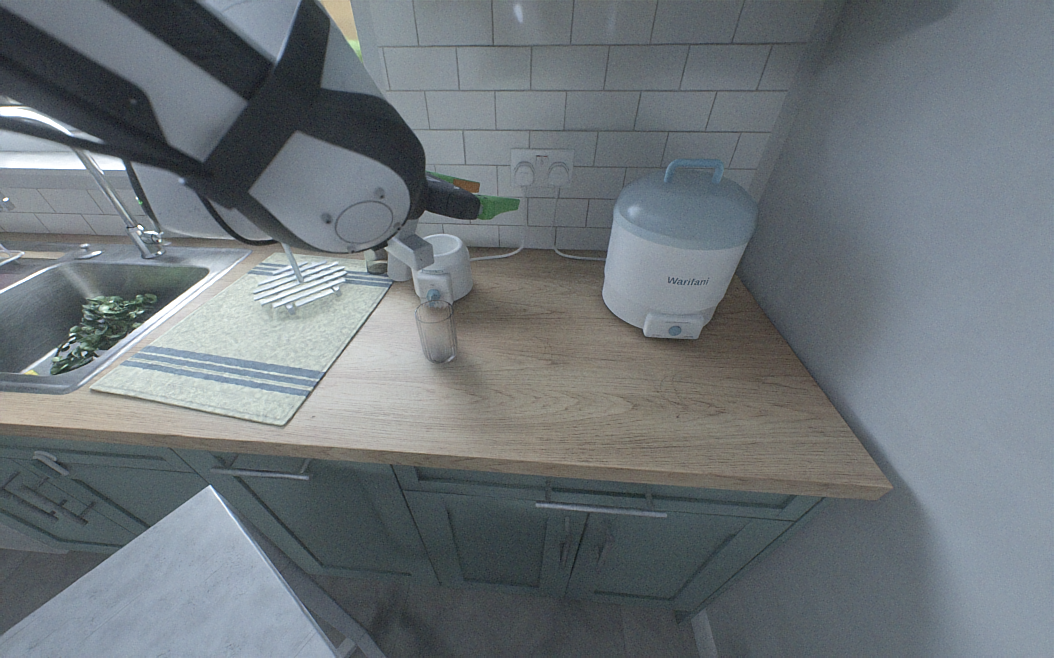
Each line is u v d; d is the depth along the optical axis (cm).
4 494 74.7
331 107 16.1
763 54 69.4
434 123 81.8
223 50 12.7
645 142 80.6
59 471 72.1
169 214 23.4
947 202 46.9
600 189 87.9
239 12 18.5
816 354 67.4
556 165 82.6
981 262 43.0
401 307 79.5
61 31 10.5
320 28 19.0
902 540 50.6
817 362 67.1
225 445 56.0
